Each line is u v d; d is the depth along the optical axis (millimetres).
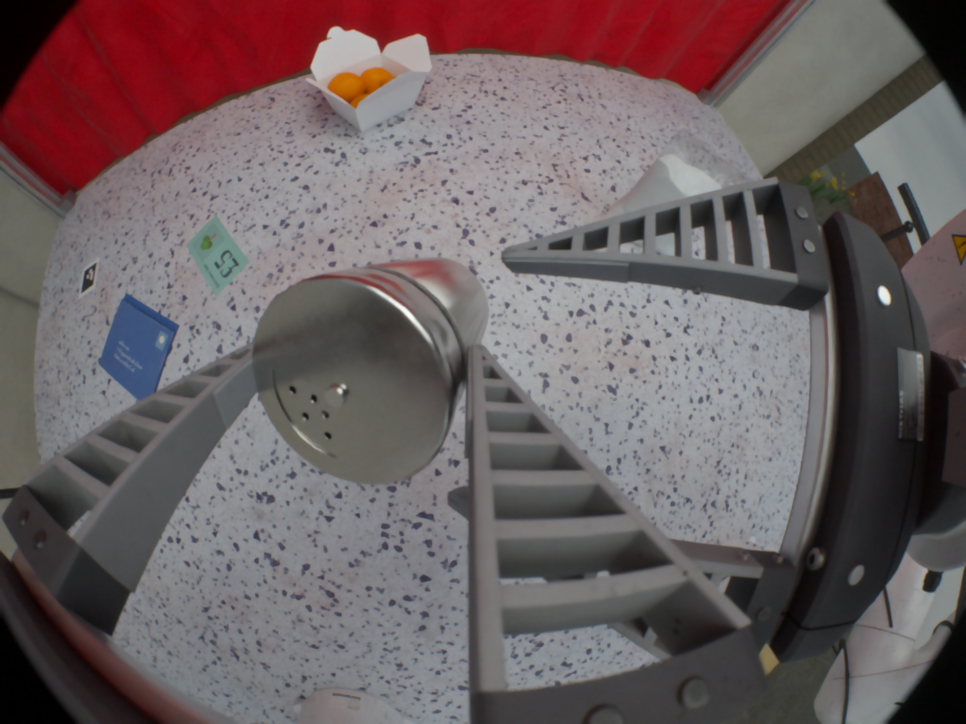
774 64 557
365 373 77
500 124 440
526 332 387
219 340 322
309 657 271
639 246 441
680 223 76
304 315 73
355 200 379
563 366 388
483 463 55
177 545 263
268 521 300
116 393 274
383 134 404
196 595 254
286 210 361
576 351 394
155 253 315
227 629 254
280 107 386
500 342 380
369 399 79
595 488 53
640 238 93
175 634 224
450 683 295
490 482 51
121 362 279
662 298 433
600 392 391
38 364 220
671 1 325
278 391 83
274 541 297
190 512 278
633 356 408
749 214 67
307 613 286
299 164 375
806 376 489
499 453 63
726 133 592
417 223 387
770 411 448
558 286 405
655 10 360
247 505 298
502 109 448
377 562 315
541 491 53
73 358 254
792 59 488
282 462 316
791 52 454
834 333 54
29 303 400
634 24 405
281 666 258
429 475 343
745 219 69
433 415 79
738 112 914
